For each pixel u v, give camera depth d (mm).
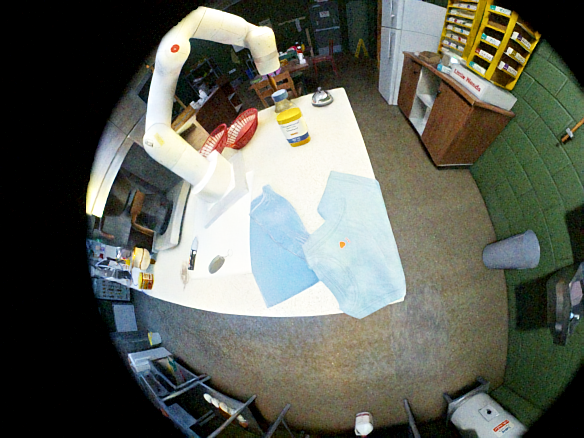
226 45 1418
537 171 538
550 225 496
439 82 965
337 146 366
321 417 715
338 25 2056
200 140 425
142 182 224
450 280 1071
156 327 886
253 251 298
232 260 296
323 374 898
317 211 304
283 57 1277
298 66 1027
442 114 910
